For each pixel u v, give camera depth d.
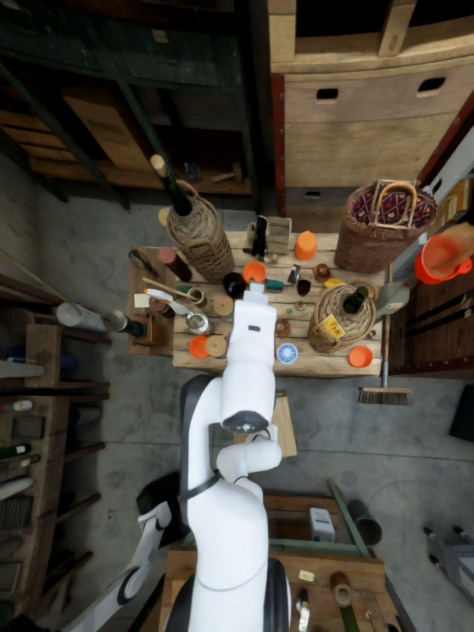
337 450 1.686
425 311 1.165
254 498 0.269
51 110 1.426
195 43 0.963
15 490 1.264
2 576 1.330
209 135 1.543
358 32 1.036
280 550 0.923
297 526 1.466
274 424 0.918
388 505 1.670
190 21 0.907
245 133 1.202
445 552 1.459
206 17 0.895
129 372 1.742
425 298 1.172
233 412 0.192
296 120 0.998
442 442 1.665
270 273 0.851
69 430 1.748
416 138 1.061
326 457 1.688
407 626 1.193
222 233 0.668
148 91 1.438
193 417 0.263
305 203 1.387
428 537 1.659
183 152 1.547
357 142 1.069
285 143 1.078
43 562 1.399
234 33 0.916
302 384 1.701
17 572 1.316
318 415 1.694
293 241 0.850
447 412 1.667
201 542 0.217
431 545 1.658
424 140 1.070
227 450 0.565
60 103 1.570
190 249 0.634
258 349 0.241
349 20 1.037
